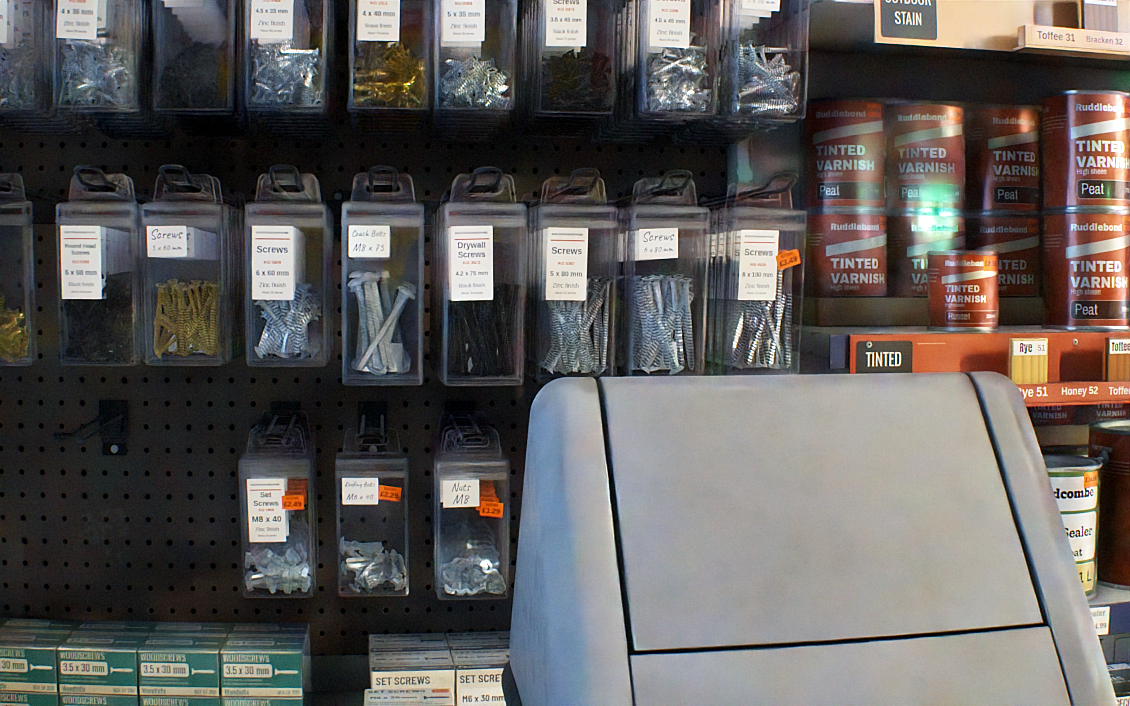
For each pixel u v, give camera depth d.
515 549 1.509
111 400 1.433
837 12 1.333
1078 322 1.325
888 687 0.724
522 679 0.906
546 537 0.781
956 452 0.834
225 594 1.457
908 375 0.877
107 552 1.436
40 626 1.345
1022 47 1.234
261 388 1.464
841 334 1.253
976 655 0.742
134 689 1.277
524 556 0.889
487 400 1.503
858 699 0.718
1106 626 1.257
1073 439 1.506
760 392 0.849
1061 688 0.732
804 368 1.562
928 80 1.586
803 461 0.818
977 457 0.833
